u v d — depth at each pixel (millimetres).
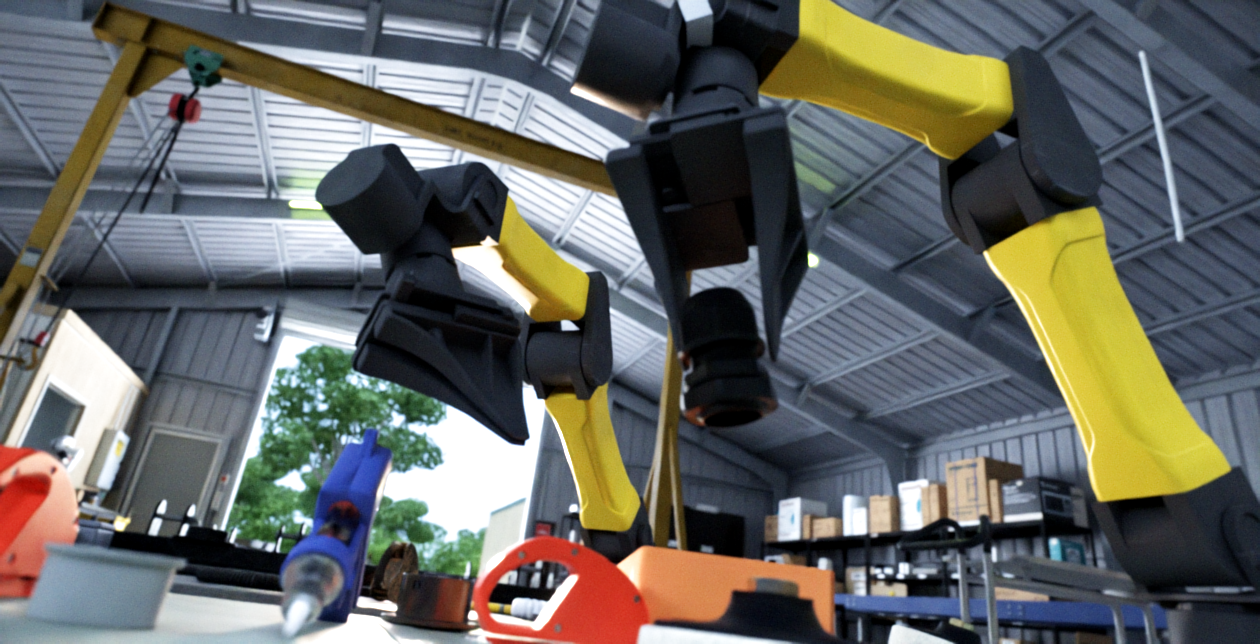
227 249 8804
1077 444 7262
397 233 518
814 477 11201
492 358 494
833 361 8449
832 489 10812
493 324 505
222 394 9463
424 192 545
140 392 8883
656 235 388
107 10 4099
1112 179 4947
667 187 411
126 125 6297
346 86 4476
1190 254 5241
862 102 521
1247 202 4685
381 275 10180
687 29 455
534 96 6321
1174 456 457
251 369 9689
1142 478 469
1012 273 527
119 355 9212
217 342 9669
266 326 9514
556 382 787
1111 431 482
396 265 534
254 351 9437
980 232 543
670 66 437
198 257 8726
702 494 11435
